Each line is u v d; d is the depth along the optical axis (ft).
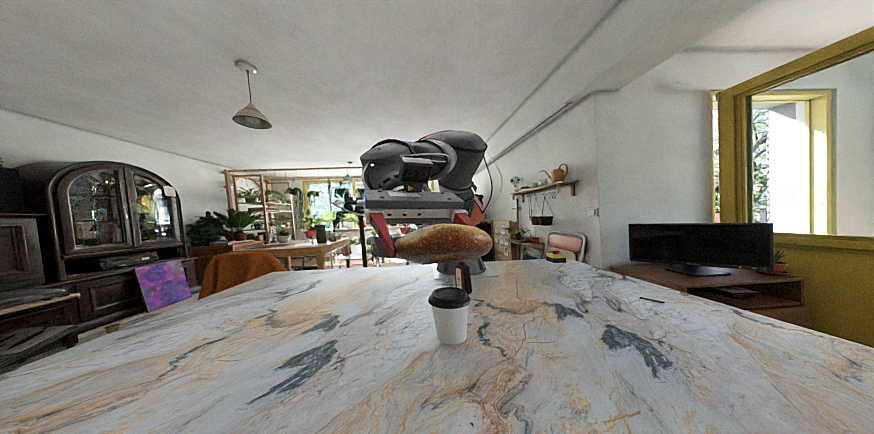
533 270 3.208
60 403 1.104
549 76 5.279
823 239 3.503
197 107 6.008
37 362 1.459
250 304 2.339
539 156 6.538
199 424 0.955
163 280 7.357
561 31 3.968
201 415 1.000
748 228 3.488
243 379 1.219
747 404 0.940
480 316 1.846
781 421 0.862
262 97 5.660
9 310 3.783
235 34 3.743
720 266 3.696
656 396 0.998
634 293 2.197
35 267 5.138
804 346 1.296
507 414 0.941
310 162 12.186
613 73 3.884
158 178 7.887
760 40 4.397
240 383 1.189
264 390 1.133
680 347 1.335
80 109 5.862
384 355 1.378
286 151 10.099
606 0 3.412
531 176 7.060
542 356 1.306
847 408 0.903
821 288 3.612
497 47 4.288
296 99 5.820
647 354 1.284
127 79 4.759
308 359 1.371
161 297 7.188
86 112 6.024
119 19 3.387
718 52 4.614
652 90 4.554
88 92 5.152
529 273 3.062
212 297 2.616
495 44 4.209
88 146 7.120
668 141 4.617
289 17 3.473
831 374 1.081
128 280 6.641
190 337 1.701
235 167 12.582
